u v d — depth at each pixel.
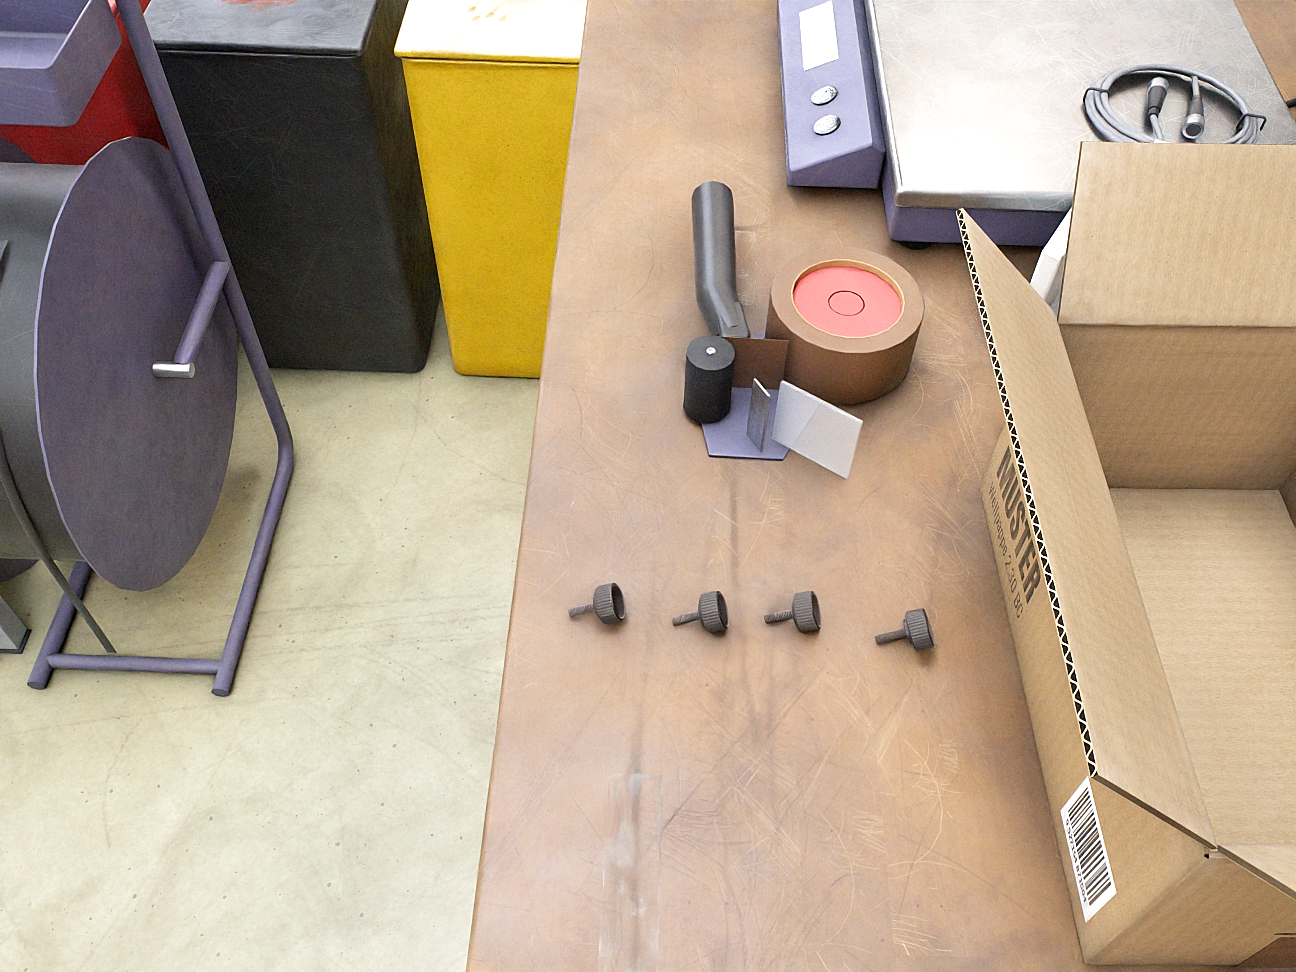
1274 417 0.696
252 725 1.612
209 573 1.763
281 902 1.465
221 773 1.568
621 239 0.897
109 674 1.656
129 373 1.380
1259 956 0.558
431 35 1.540
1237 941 0.539
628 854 0.602
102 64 1.246
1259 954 0.555
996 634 0.688
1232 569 0.715
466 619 1.723
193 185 1.460
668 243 0.895
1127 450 0.721
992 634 0.688
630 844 0.606
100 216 1.295
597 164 0.953
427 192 1.711
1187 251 0.618
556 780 0.626
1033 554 0.649
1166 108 0.899
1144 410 0.691
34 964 1.414
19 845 1.503
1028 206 0.839
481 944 0.573
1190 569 0.714
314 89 1.574
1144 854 0.505
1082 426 0.567
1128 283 0.623
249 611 1.704
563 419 0.784
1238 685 0.665
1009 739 0.646
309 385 2.002
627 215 0.915
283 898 1.468
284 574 1.765
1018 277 0.598
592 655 0.673
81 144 1.658
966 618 0.694
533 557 0.714
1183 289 0.625
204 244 1.589
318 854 1.503
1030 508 0.462
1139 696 0.455
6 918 1.446
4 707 1.621
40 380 1.182
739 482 0.754
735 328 0.779
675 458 0.765
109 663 1.643
